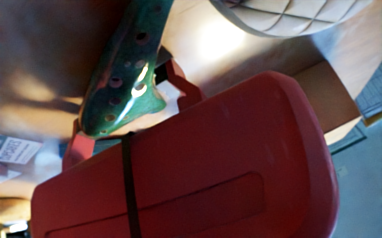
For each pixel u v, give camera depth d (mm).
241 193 75
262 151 75
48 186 125
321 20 100
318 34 154
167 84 126
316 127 66
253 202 72
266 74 86
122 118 128
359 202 1717
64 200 112
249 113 82
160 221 84
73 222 103
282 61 178
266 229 61
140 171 95
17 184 257
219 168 80
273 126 76
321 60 195
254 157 75
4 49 85
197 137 89
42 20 82
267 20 93
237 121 83
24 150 179
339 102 179
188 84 112
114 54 92
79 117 127
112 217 96
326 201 54
